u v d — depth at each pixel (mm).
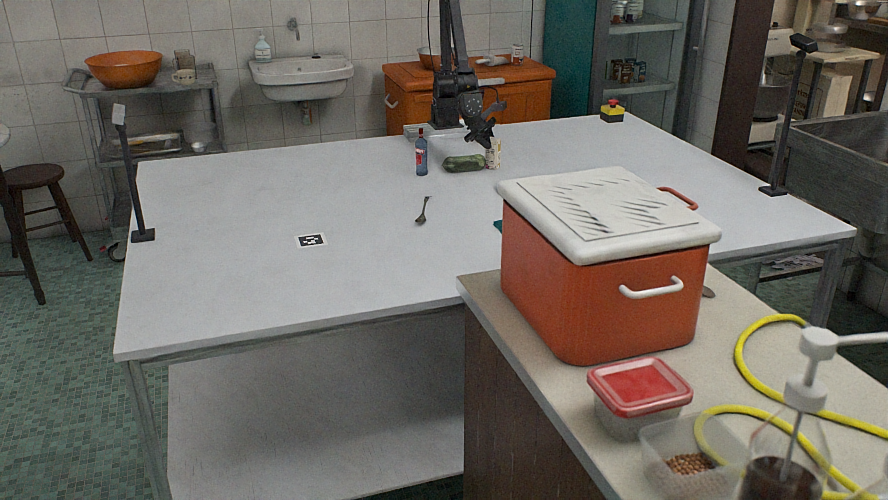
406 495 2242
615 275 1229
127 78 3339
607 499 1059
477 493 1745
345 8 3889
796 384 788
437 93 2664
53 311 3219
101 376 2792
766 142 4333
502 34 4226
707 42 3952
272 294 1723
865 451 1103
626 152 2607
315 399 2294
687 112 4057
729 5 3752
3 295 3347
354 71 4044
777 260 3547
